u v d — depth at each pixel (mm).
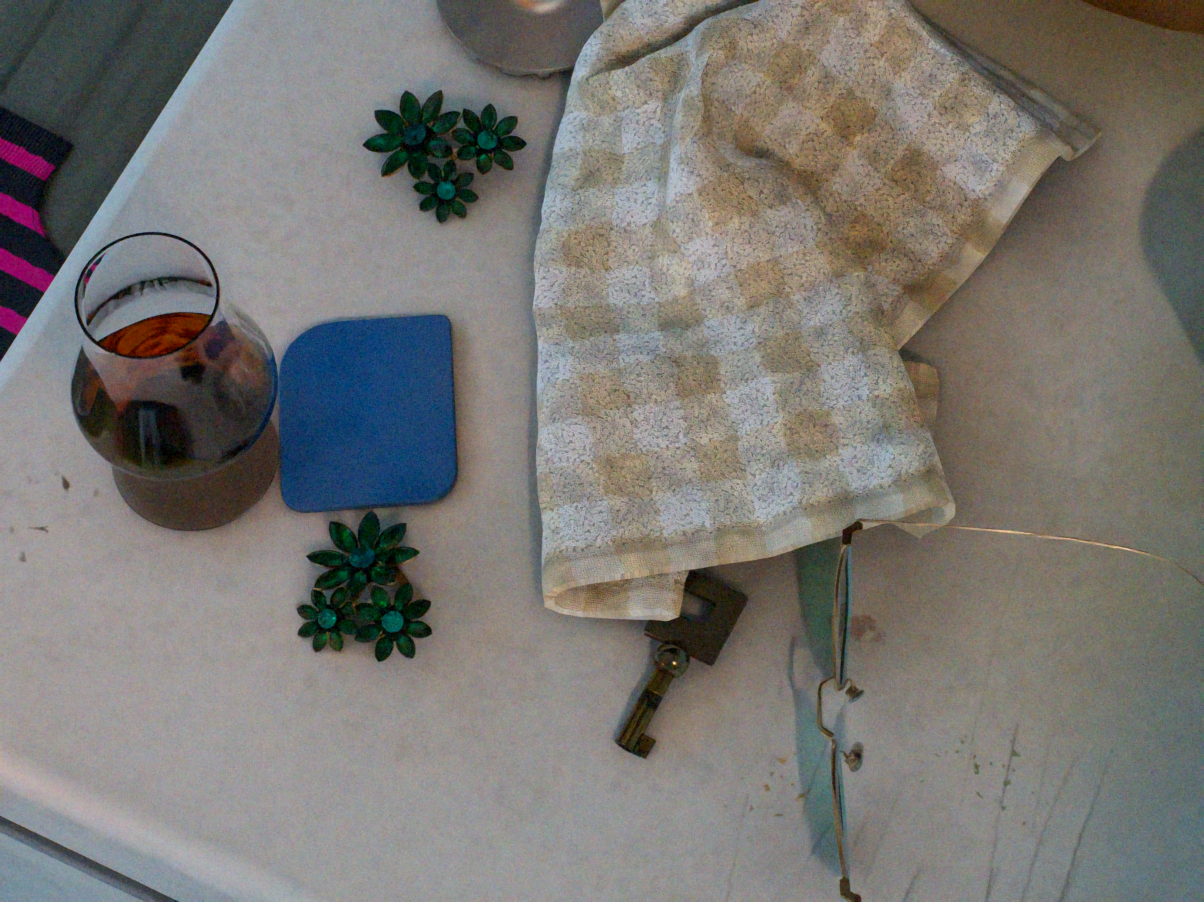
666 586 1150
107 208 1245
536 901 1124
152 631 1170
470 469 1193
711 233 1194
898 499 1152
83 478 1196
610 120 1233
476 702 1155
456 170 1237
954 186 1220
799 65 1217
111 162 2249
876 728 1146
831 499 1155
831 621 1164
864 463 1161
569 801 1138
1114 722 1145
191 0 2302
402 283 1226
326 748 1149
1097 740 1142
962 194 1219
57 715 1157
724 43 1201
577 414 1177
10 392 1211
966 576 1169
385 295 1224
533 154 1247
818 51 1217
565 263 1213
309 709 1155
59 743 1153
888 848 1128
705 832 1132
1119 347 1206
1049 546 1173
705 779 1140
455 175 1244
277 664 1163
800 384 1173
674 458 1170
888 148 1229
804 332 1185
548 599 1155
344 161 1248
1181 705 1147
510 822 1136
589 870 1128
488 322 1218
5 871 1260
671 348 1185
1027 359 1205
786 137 1227
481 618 1168
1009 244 1225
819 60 1219
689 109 1195
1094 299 1214
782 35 1208
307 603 1172
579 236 1217
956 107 1211
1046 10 1267
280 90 1262
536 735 1149
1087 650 1156
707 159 1189
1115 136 1243
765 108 1218
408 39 1270
